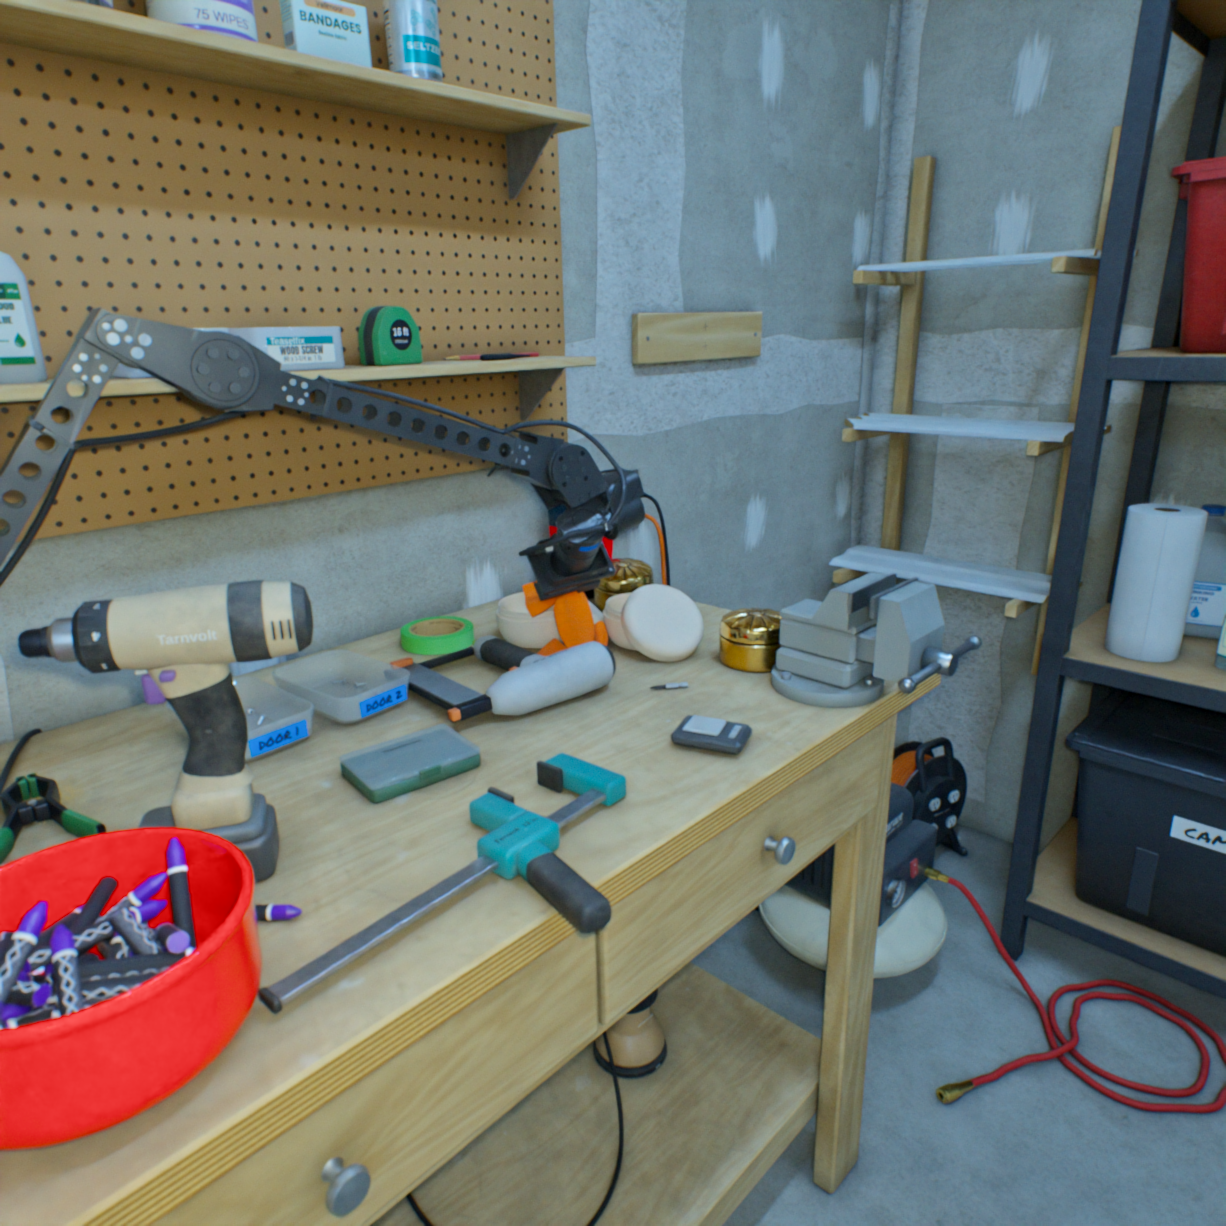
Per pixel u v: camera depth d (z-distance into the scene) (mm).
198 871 649
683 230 1680
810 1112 1397
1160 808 1698
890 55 2066
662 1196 1223
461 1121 706
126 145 973
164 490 1073
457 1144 709
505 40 1289
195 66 961
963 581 2045
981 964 1932
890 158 2158
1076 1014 1775
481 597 1502
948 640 2354
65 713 1067
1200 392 1844
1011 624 2229
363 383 1235
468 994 653
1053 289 1984
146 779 930
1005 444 2133
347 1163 627
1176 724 1835
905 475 2317
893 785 1889
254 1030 594
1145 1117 1564
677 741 964
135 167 983
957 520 2258
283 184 1102
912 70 2077
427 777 892
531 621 1258
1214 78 1679
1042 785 1802
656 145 1582
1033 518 2130
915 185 2096
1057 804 2261
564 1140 1308
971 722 2366
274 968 650
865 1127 1550
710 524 1937
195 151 1023
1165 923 1766
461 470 1387
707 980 1616
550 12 1335
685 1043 1477
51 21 822
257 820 748
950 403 2200
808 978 1899
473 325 1348
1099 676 1674
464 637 1283
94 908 616
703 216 1713
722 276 1792
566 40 1396
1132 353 1607
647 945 851
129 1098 501
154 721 1069
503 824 779
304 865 774
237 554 1179
